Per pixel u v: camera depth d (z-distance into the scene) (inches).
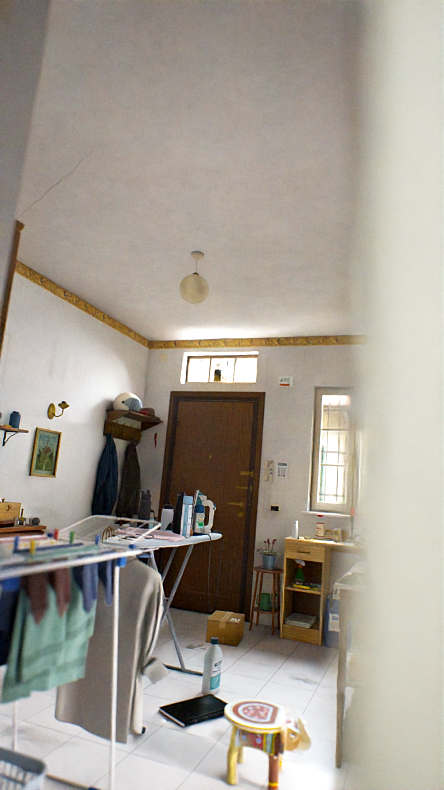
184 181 104.68
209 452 204.80
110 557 73.89
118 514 198.38
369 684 7.60
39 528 135.25
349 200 106.56
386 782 7.29
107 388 194.91
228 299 168.17
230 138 90.67
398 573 7.75
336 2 64.12
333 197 105.96
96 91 82.22
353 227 117.05
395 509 7.94
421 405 8.10
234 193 107.47
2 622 65.97
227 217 117.23
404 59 9.35
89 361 184.08
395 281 8.62
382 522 7.97
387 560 7.84
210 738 98.21
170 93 81.35
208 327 199.55
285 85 77.85
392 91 9.31
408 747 7.28
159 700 113.41
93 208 118.14
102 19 69.21
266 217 115.85
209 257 138.47
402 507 7.91
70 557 75.33
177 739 96.78
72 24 70.36
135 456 205.75
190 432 209.42
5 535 124.67
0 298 53.32
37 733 94.71
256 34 69.55
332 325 185.26
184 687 121.83
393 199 8.91
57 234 132.44
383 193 9.00
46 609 69.37
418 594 7.60
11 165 54.49
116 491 193.68
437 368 8.12
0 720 98.45
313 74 75.39
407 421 8.13
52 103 85.70
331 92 78.47
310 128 86.55
